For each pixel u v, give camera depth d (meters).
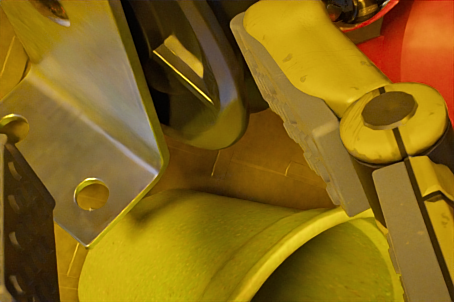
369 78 0.102
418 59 0.304
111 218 0.209
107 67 0.183
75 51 0.191
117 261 0.239
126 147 0.217
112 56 0.175
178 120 0.200
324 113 0.100
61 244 0.251
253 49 0.117
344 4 0.241
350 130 0.094
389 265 0.239
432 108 0.091
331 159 0.100
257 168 0.292
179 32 0.167
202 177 0.278
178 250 0.221
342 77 0.103
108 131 0.220
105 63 0.182
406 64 0.306
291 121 0.108
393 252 0.082
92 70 0.193
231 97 0.162
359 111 0.096
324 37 0.112
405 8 0.305
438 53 0.302
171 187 0.271
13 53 0.229
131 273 0.231
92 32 0.172
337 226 0.237
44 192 0.132
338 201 0.106
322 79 0.103
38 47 0.212
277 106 0.117
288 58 0.110
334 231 0.242
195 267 0.211
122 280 0.233
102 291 0.241
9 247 0.106
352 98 0.099
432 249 0.078
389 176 0.087
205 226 0.225
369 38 0.311
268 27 0.117
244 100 0.160
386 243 0.234
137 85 0.179
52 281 0.114
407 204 0.083
